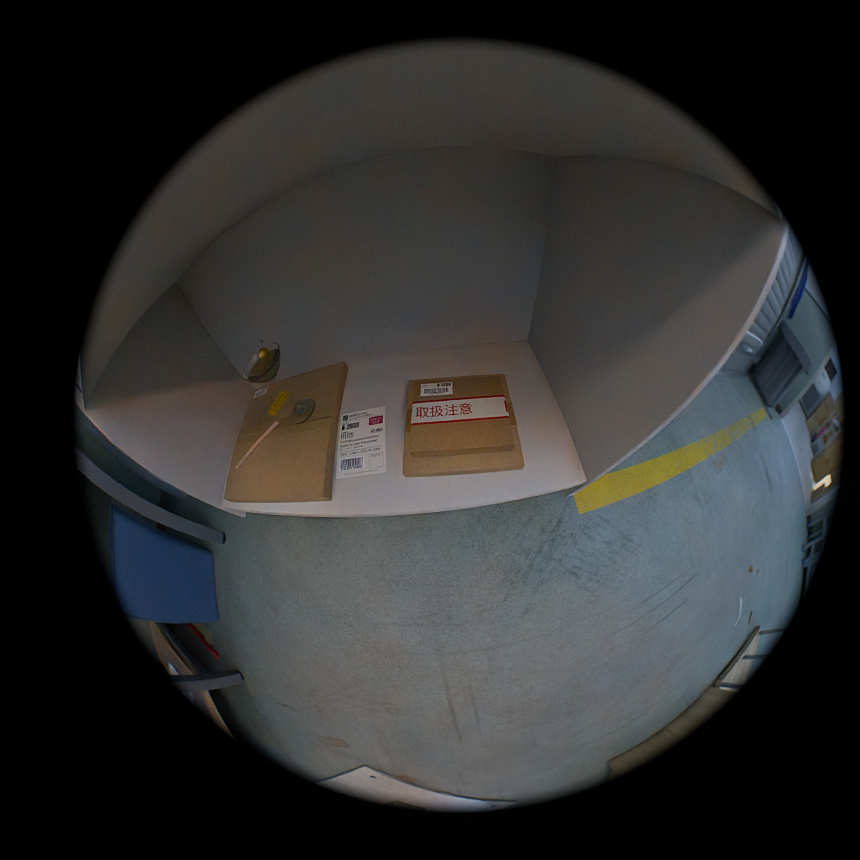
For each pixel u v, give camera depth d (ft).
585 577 1.123
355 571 1.211
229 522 1.291
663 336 0.512
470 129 0.310
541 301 1.395
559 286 1.109
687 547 1.043
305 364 1.665
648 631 0.757
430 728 0.503
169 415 0.647
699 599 0.724
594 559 1.180
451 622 1.041
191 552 0.771
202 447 0.989
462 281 1.322
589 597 1.040
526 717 0.534
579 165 0.454
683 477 1.381
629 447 0.791
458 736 0.449
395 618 1.049
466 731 0.485
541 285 1.326
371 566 1.237
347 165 0.518
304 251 0.892
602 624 0.906
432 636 0.986
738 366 2.010
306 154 0.219
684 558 1.001
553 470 1.218
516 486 1.183
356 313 1.393
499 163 0.632
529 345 1.786
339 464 1.282
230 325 1.071
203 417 1.023
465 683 0.774
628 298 0.625
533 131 0.267
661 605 0.849
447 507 1.141
